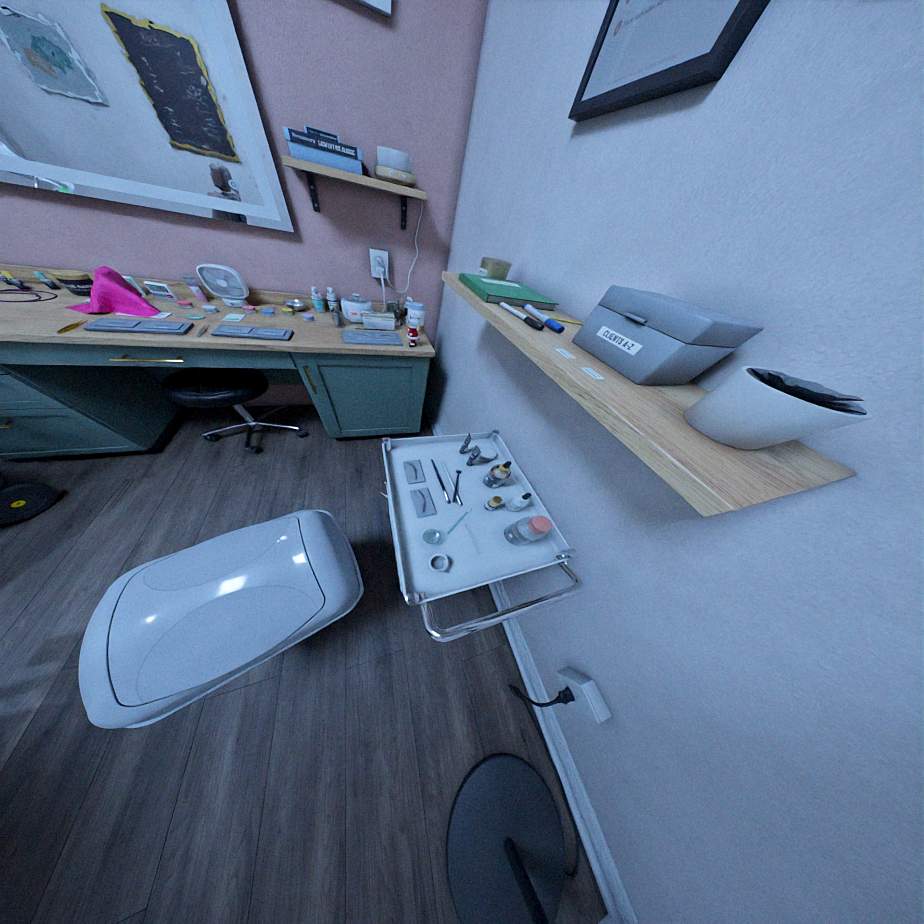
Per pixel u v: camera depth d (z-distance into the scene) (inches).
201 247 34.17
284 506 43.96
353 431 53.95
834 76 7.91
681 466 6.91
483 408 36.41
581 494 20.31
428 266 42.82
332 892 20.54
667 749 16.02
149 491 41.85
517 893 21.43
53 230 29.87
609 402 9.03
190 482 44.23
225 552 18.64
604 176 15.28
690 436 8.20
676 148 11.84
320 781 24.27
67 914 18.35
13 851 19.61
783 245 9.25
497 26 22.97
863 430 8.19
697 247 11.56
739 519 11.36
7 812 20.66
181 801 22.31
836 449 8.72
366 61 24.99
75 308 29.99
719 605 12.47
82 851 20.04
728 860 13.50
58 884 19.03
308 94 25.85
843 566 8.88
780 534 10.22
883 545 8.11
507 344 28.09
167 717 25.48
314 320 39.87
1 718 23.81
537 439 25.00
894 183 7.25
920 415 7.30
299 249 36.79
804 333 9.05
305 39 23.32
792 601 10.13
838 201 8.11
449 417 53.66
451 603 37.37
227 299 37.47
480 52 26.01
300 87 25.40
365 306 40.59
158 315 32.08
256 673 28.77
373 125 28.52
